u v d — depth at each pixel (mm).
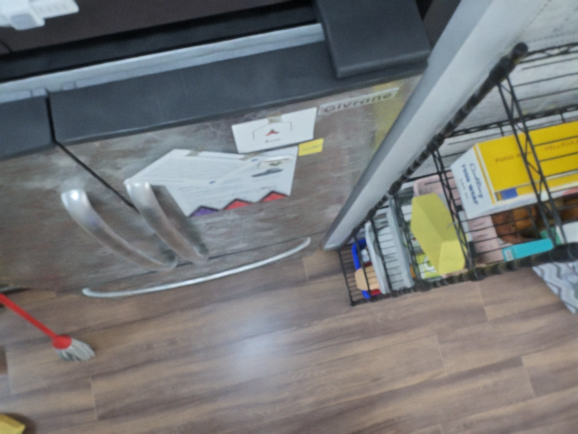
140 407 2150
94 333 2207
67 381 2160
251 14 611
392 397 2203
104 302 2237
